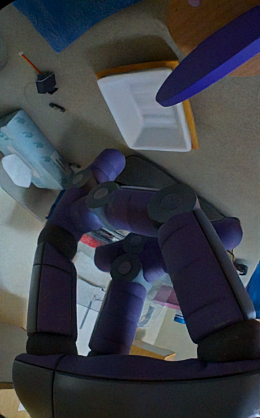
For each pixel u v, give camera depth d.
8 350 0.382
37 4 0.143
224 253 0.072
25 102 0.337
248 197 0.377
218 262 0.069
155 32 0.177
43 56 0.234
